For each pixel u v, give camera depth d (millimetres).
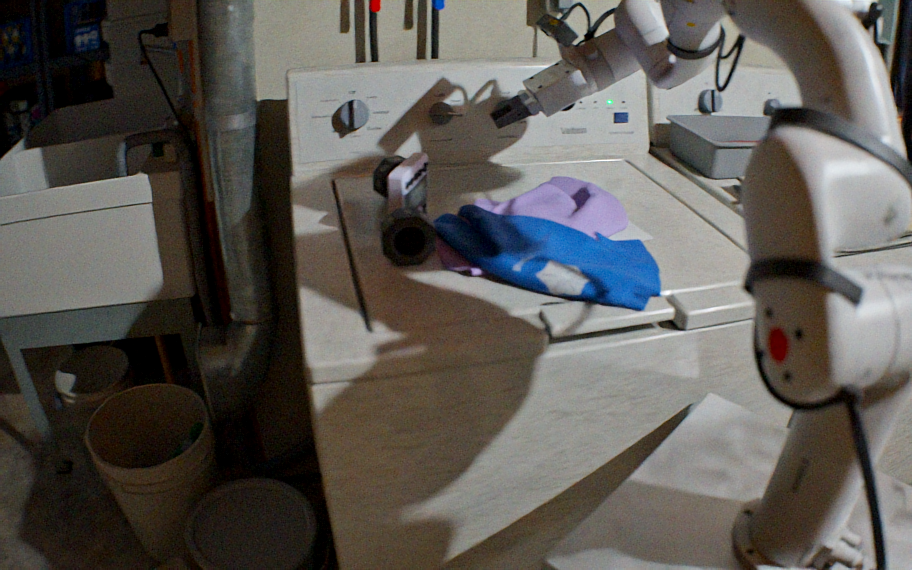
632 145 1263
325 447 709
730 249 910
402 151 1152
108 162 1655
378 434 719
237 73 1084
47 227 1277
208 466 1361
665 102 1300
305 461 1689
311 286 789
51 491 1535
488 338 704
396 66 1126
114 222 1325
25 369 1428
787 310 426
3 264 1278
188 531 1207
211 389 1362
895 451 1045
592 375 762
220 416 1403
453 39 1287
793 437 525
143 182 1299
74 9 2574
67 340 1429
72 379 1741
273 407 1582
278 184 1331
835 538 534
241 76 1092
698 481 676
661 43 838
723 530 611
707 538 603
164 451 1536
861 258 902
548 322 738
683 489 667
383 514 783
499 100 1179
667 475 687
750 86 1348
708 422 764
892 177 423
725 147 1127
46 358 2083
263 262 1276
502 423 759
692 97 1314
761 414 899
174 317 1488
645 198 1066
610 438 824
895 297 417
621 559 586
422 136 1156
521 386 740
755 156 453
